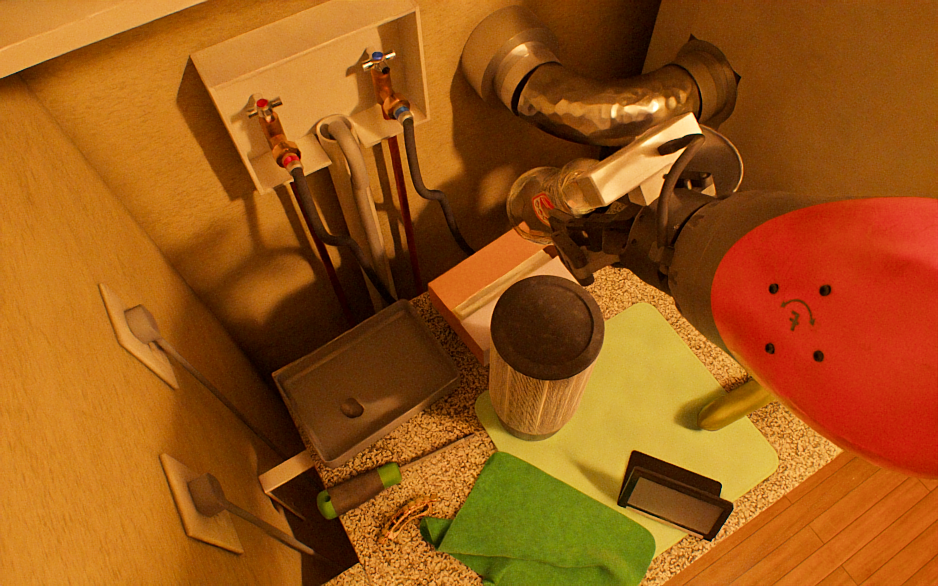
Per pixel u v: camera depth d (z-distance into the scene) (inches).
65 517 12.37
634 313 34.44
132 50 28.64
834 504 64.26
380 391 32.46
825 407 11.21
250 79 32.88
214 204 38.30
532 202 24.40
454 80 41.14
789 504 64.34
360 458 30.96
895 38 27.54
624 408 31.84
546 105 37.06
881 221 11.24
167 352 25.18
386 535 28.77
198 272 42.10
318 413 31.94
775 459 30.50
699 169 35.19
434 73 39.72
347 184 39.57
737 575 61.19
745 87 36.46
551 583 28.06
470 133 46.20
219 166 36.31
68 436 14.28
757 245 13.16
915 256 10.15
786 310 11.90
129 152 32.53
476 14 37.87
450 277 33.61
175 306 34.08
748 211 14.22
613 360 33.11
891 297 10.18
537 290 24.54
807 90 32.86
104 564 12.89
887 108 29.42
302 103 35.84
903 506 64.04
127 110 30.73
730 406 30.24
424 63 34.87
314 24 31.13
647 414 31.67
